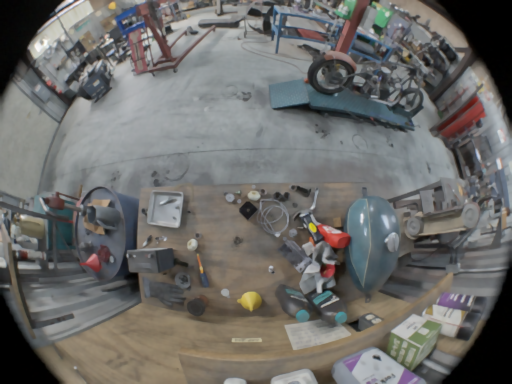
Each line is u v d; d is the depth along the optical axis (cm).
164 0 100.4
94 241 63.0
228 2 355.2
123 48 165.3
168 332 37.4
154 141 177.8
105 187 69.2
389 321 17.3
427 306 16.0
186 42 249.3
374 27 144.0
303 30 193.6
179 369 20.9
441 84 159.3
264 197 68.2
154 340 30.7
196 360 16.4
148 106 194.6
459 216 27.8
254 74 206.3
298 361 16.4
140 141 178.7
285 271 60.7
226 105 189.3
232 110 187.0
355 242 47.0
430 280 43.9
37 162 149.2
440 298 15.1
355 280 47.8
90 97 200.4
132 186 163.5
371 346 15.8
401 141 182.3
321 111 183.6
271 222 65.1
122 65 247.0
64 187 164.6
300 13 142.7
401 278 62.6
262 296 58.2
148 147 175.9
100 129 189.8
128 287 75.1
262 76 205.0
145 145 176.8
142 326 36.3
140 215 66.0
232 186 69.3
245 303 54.7
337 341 18.0
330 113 181.1
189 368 15.7
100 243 63.0
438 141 191.9
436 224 42.5
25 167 104.1
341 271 60.0
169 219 65.5
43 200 33.5
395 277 68.2
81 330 18.5
